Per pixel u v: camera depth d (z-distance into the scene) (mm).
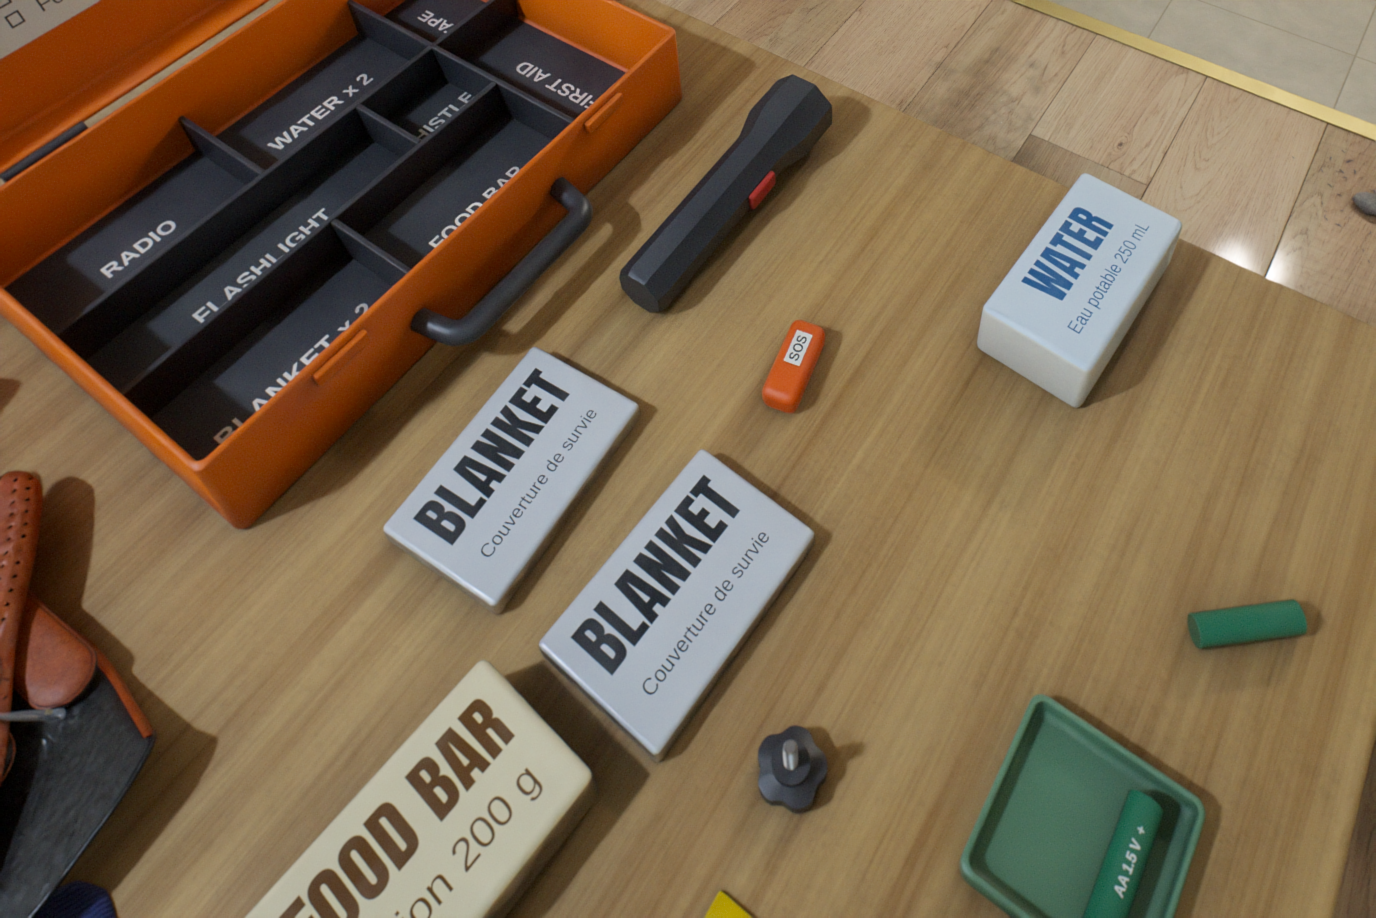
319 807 460
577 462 557
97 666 494
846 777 464
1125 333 613
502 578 515
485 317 596
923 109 1792
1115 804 453
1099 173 1684
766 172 679
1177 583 520
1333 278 1534
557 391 586
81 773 457
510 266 657
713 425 584
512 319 635
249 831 455
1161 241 618
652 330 628
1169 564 526
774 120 692
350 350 556
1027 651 499
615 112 694
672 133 741
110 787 449
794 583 523
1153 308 632
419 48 771
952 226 678
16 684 483
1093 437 574
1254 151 1711
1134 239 619
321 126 746
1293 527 538
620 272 631
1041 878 435
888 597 518
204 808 461
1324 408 584
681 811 457
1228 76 1830
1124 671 492
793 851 446
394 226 681
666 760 470
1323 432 574
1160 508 546
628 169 718
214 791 465
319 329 628
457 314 630
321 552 538
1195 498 549
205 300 644
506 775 444
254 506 544
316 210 692
